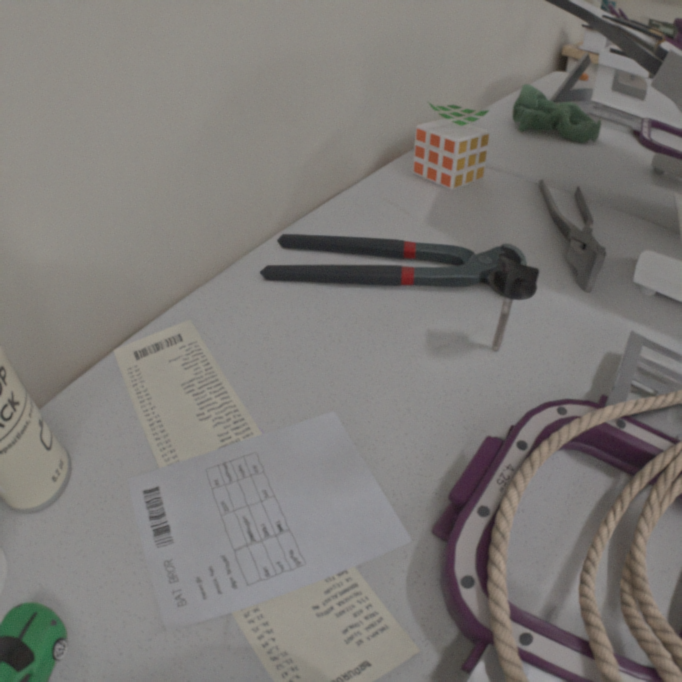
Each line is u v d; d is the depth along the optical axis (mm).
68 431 255
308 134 466
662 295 359
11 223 245
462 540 190
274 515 222
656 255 352
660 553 197
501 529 184
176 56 297
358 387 286
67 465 232
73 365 329
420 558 207
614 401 248
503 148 595
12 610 157
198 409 271
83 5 216
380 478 239
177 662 165
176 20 280
